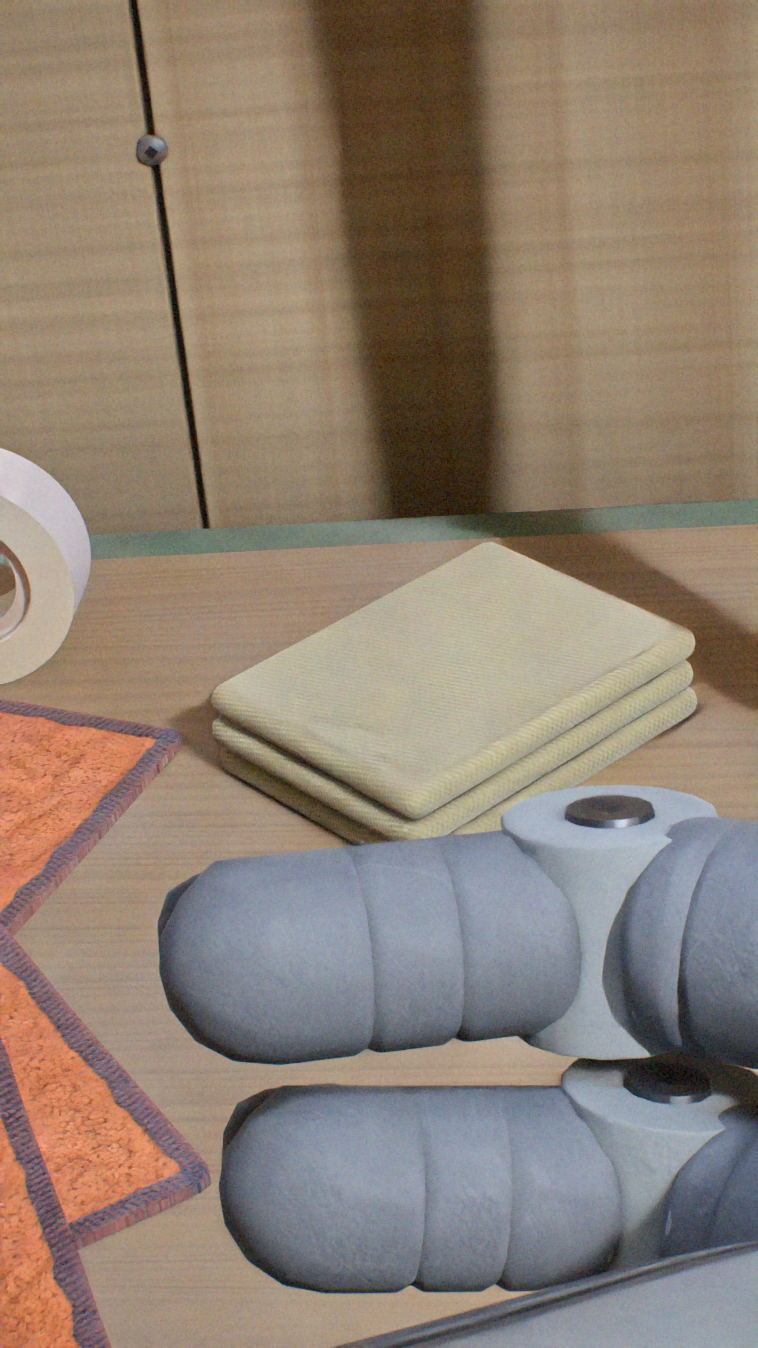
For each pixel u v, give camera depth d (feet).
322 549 2.218
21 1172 1.595
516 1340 0.287
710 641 2.053
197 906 0.586
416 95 2.160
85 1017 1.737
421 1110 0.590
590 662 1.905
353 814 1.838
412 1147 0.582
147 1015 1.734
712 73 2.141
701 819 0.598
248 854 1.872
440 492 2.350
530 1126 0.589
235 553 2.224
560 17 2.122
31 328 2.281
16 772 1.965
